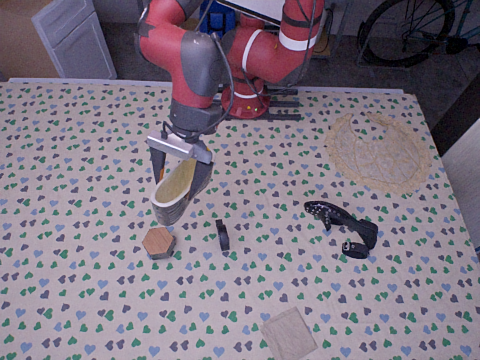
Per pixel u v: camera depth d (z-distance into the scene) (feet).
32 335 2.965
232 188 3.874
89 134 4.208
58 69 6.473
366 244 3.555
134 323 3.065
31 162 3.949
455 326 3.158
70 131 4.221
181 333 3.037
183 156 2.075
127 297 3.184
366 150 4.248
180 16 2.212
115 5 9.668
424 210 3.826
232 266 3.381
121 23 10.185
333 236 3.606
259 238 3.555
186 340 3.008
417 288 3.344
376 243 3.586
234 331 3.065
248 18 3.368
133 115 4.409
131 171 3.941
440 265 3.482
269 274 3.355
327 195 3.878
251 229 3.606
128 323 3.062
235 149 4.183
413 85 9.241
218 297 3.217
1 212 3.590
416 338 3.090
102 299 3.164
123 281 3.261
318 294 3.274
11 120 4.280
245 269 3.371
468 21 9.779
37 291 3.172
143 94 4.622
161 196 2.604
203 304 3.177
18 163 3.934
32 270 3.276
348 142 4.317
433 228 3.709
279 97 4.707
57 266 3.310
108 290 3.210
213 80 2.007
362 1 9.382
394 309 3.227
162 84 4.757
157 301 3.175
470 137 3.976
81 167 3.941
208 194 3.817
